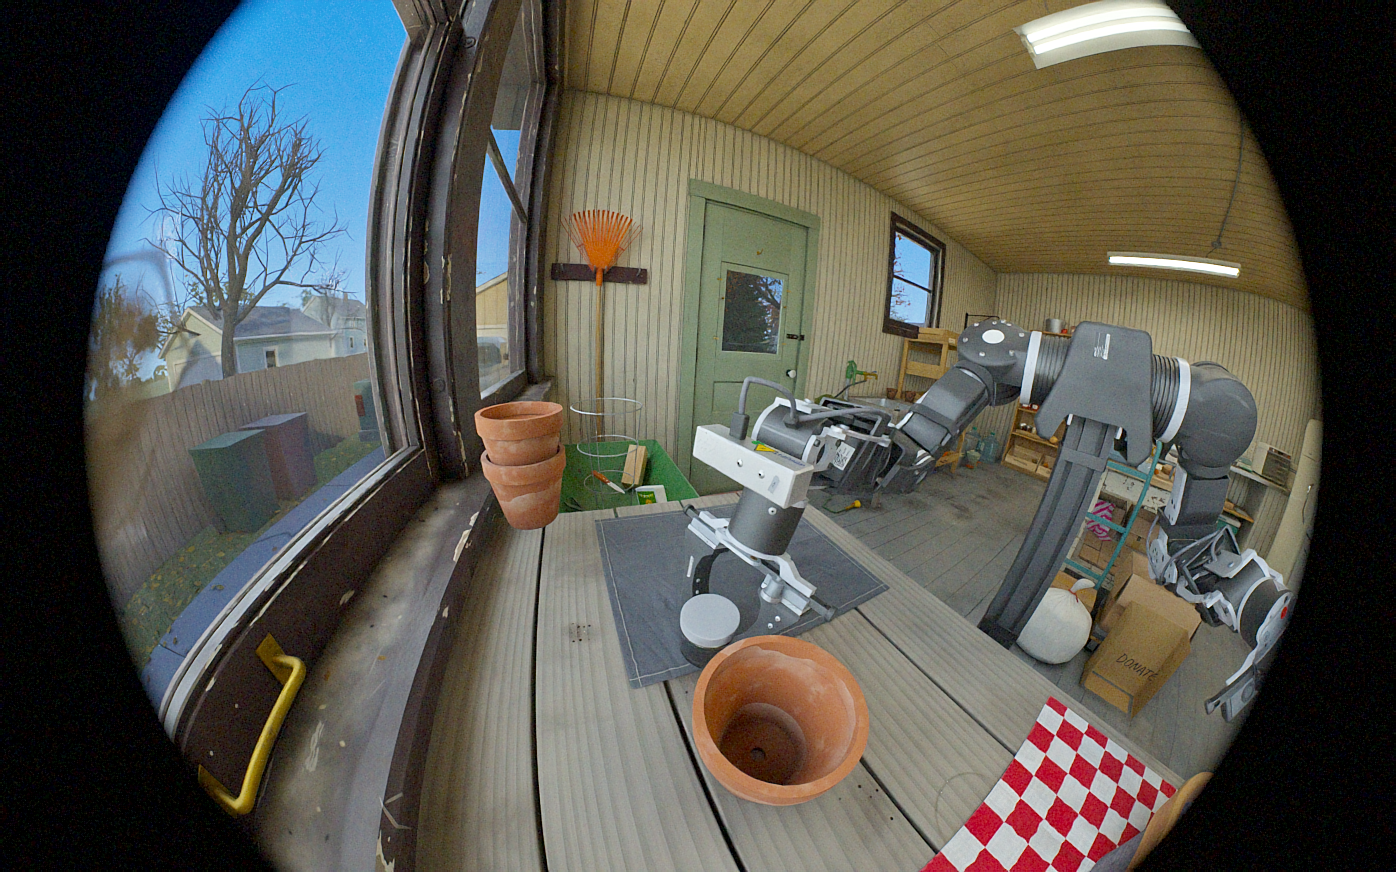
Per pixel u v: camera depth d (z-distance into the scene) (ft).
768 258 6.401
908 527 6.361
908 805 0.378
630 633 0.931
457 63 0.813
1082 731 0.345
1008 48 1.643
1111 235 4.175
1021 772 0.339
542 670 0.746
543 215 4.135
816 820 0.392
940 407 1.142
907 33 2.156
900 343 8.745
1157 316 4.643
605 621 0.973
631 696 0.715
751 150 5.521
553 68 2.866
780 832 0.375
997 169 4.319
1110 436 0.690
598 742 0.571
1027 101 2.317
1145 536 3.043
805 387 7.708
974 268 9.641
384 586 0.685
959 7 1.438
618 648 0.872
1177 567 0.394
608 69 3.549
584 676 0.755
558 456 1.171
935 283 9.017
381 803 0.192
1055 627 2.425
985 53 1.917
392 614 0.605
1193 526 0.405
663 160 5.015
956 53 2.150
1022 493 7.822
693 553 0.960
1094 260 5.787
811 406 0.780
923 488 8.383
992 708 0.553
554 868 0.264
